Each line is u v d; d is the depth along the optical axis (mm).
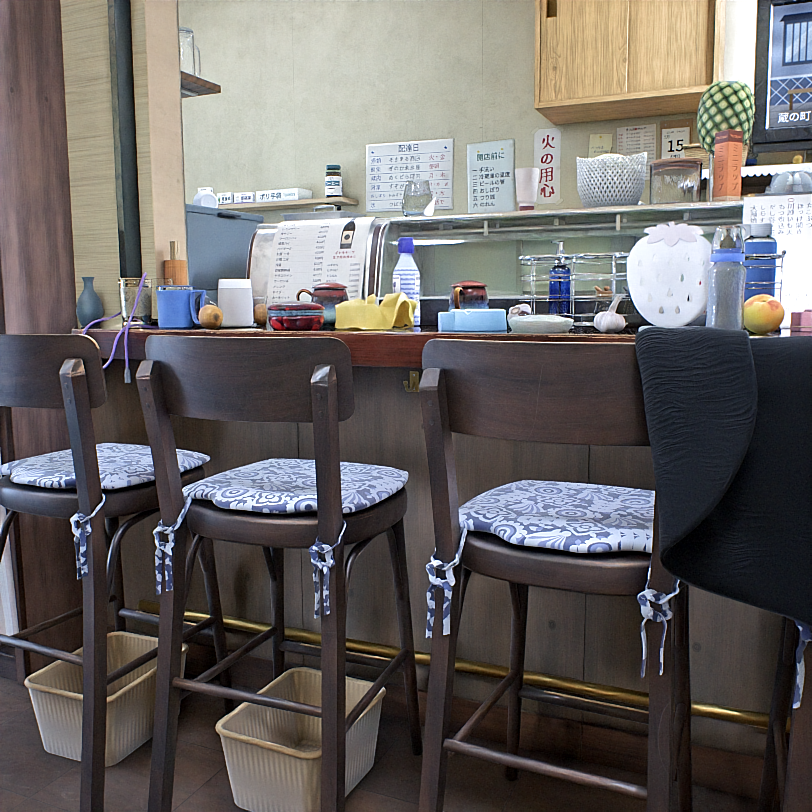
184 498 1527
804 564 1006
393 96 3533
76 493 1627
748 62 2955
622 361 1090
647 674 1692
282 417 1356
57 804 1625
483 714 1477
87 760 1580
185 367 1402
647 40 2809
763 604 1029
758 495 1015
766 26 2672
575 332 1531
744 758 1624
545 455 1725
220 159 3935
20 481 1658
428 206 2144
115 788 1680
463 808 1608
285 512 1423
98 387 1540
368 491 1502
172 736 1532
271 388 1346
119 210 2055
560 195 3292
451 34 3394
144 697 1825
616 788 1179
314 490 1494
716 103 1918
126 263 2068
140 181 2091
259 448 2023
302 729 1843
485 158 3398
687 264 1476
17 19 2006
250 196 3778
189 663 2194
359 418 1897
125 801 1635
